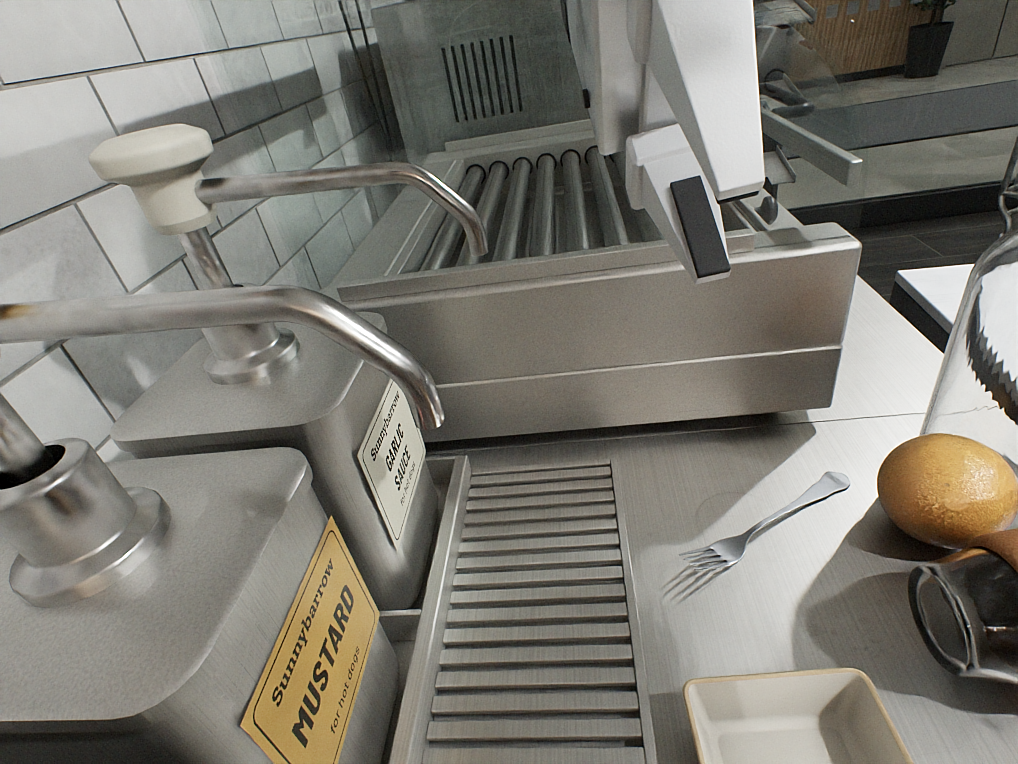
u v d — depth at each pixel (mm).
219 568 212
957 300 721
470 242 293
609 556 401
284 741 227
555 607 374
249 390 317
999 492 340
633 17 129
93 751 195
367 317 381
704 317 445
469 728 320
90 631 195
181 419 308
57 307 161
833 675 296
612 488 459
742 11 117
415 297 454
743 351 461
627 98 168
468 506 464
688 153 170
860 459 457
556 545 417
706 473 472
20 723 179
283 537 237
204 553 218
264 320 158
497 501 463
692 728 284
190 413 310
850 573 376
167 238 496
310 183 278
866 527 404
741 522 425
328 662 267
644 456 500
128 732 184
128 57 474
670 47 120
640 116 175
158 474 266
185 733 190
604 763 295
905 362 550
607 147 187
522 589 390
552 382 490
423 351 479
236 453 275
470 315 457
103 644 190
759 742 300
